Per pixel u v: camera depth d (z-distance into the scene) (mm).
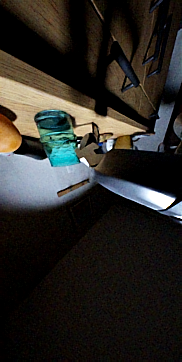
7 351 478
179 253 797
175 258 766
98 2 119
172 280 647
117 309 560
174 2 301
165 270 702
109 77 172
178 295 581
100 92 166
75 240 973
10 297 564
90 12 115
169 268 711
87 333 498
